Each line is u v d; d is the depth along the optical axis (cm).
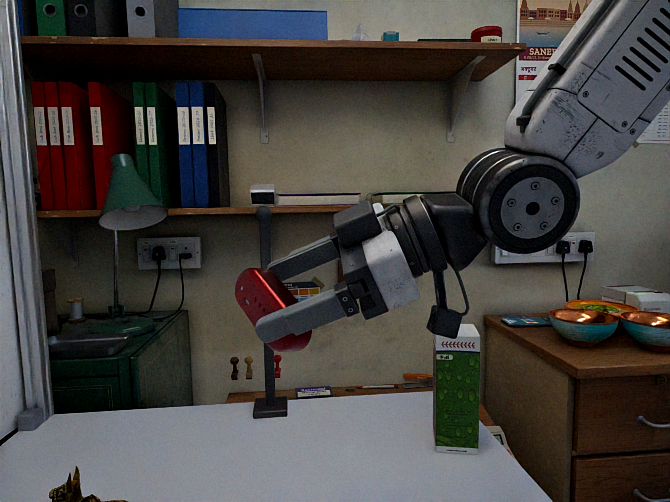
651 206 149.9
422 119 139.9
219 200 116.2
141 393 95.5
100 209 113.9
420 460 62.2
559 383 107.4
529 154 32.9
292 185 138.5
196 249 133.3
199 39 105.3
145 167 113.4
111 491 56.6
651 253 151.7
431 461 61.9
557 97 31.0
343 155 138.9
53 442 69.0
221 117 123.5
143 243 131.7
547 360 110.6
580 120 31.5
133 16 103.8
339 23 134.6
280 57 114.6
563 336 114.6
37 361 74.7
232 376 127.2
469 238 34.6
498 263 142.3
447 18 137.4
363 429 71.2
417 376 137.7
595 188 147.5
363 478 58.3
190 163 114.7
